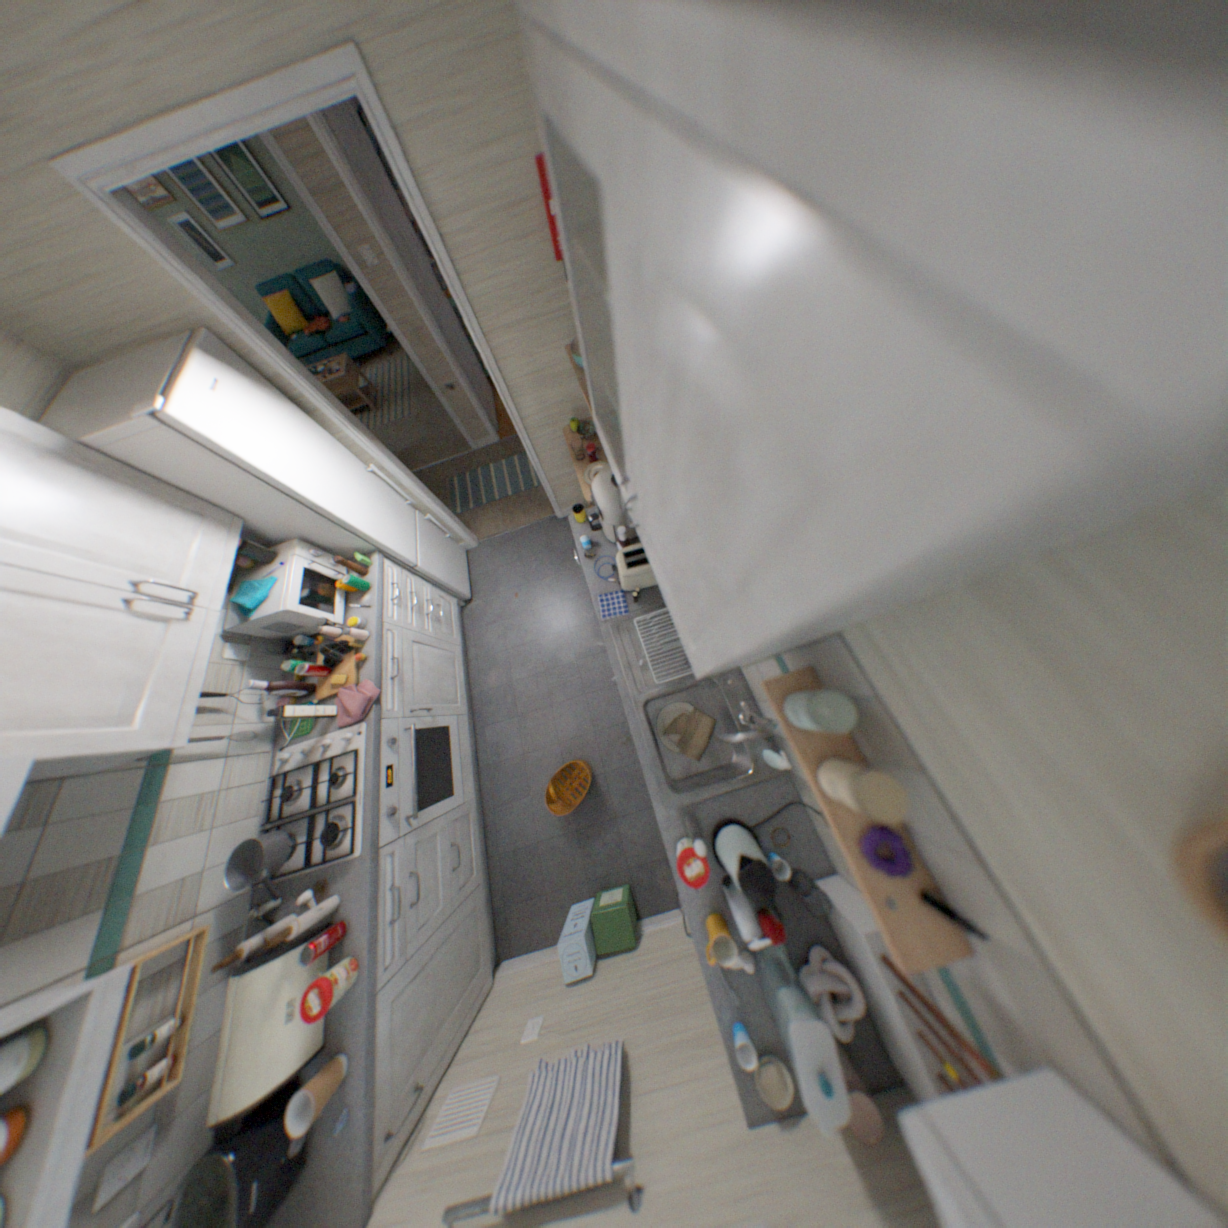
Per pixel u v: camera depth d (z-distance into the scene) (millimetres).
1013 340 92
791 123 125
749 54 125
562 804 1573
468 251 1162
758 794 1030
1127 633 257
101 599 869
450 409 2808
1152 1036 326
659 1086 923
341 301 3770
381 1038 1001
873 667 542
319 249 3647
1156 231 60
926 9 88
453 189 1027
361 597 1589
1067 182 67
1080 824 328
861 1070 785
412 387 3845
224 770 1187
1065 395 87
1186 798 254
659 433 446
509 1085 1058
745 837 909
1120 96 57
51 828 829
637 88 232
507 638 2380
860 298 129
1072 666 296
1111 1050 368
